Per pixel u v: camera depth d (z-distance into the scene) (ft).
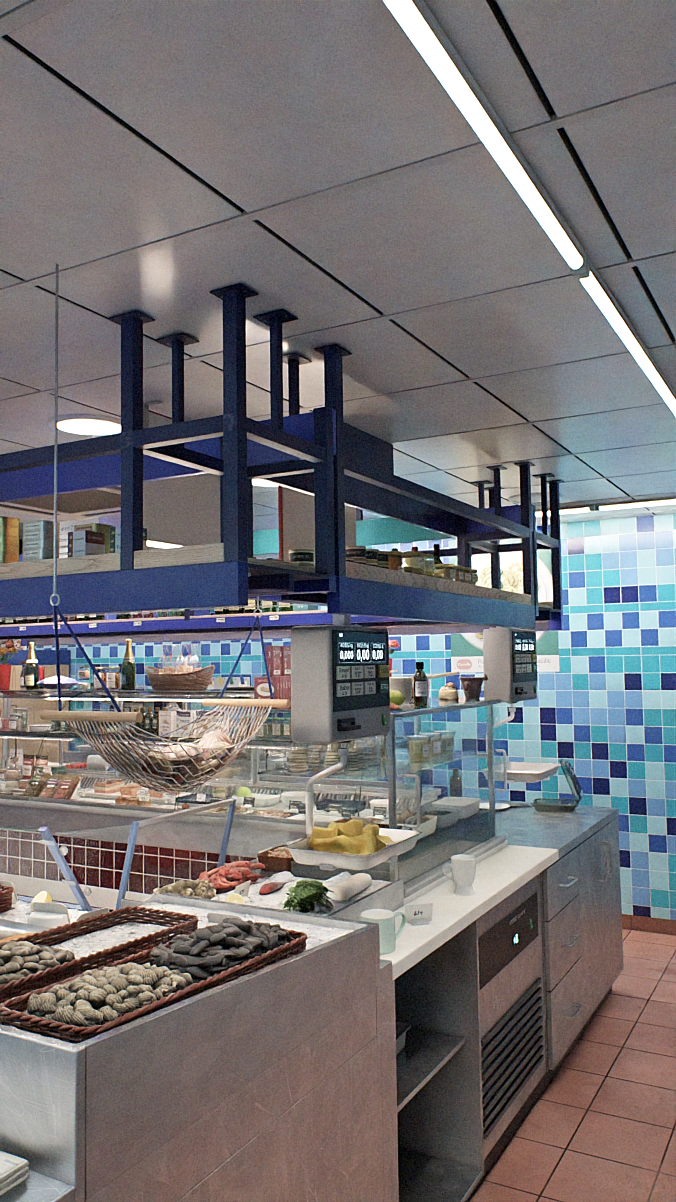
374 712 8.673
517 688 12.805
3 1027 4.693
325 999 6.457
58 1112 4.430
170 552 6.939
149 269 6.459
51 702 27.896
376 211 5.673
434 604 9.792
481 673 19.776
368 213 5.697
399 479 9.169
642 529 18.279
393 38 4.091
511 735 19.374
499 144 4.745
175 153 4.988
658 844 17.808
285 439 7.279
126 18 3.937
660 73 4.366
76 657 28.575
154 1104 4.854
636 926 17.926
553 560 14.341
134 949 6.348
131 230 5.870
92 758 19.906
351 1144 6.685
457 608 10.377
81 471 9.441
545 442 11.858
